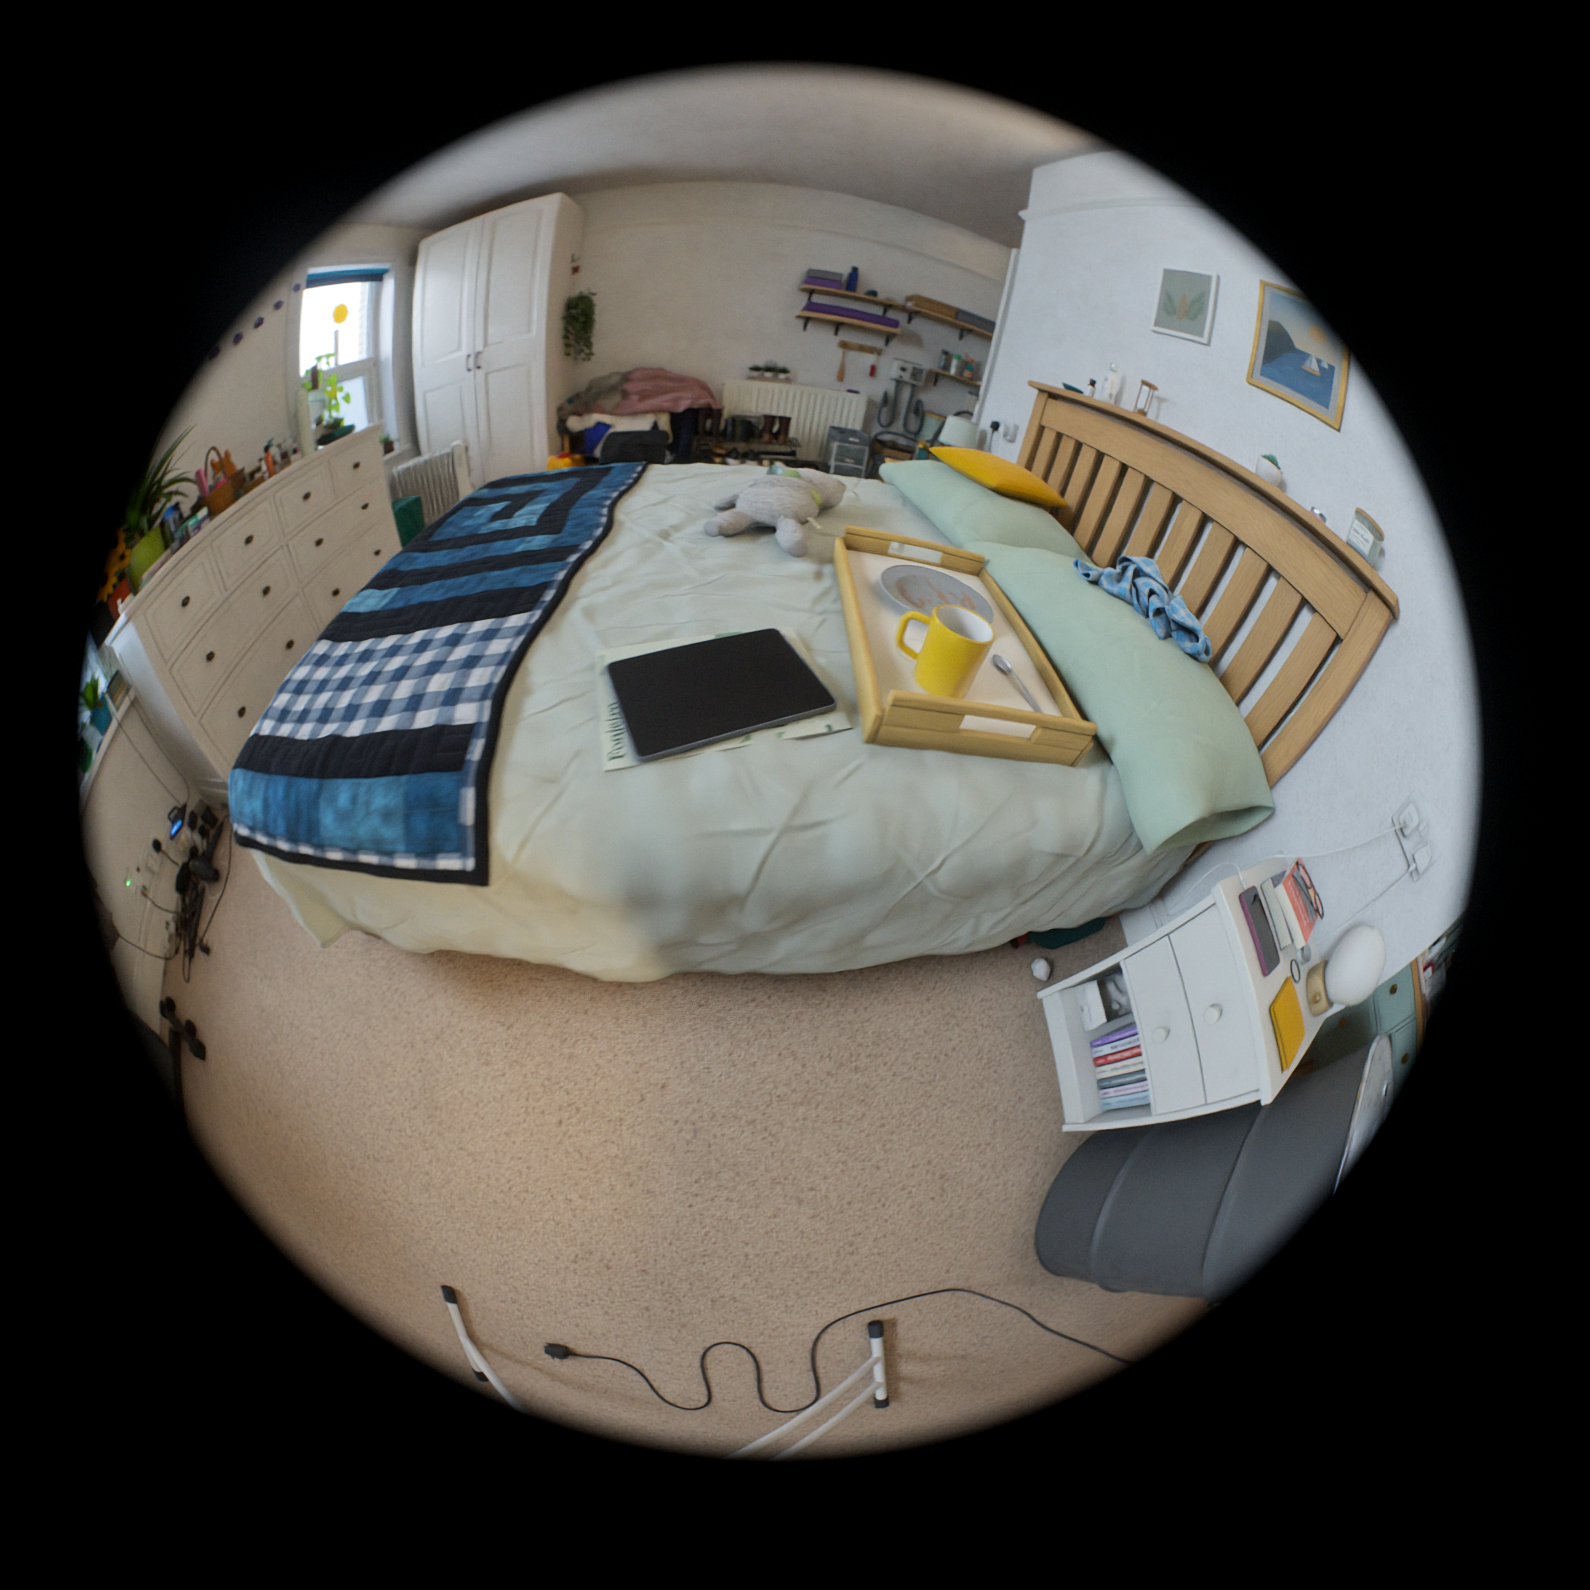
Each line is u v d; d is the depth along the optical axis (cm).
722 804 44.2
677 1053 72.9
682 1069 70.9
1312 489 27.1
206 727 51.4
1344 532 22.6
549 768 43.8
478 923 47.6
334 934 48.0
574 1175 51.6
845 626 67.1
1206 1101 31.6
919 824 46.6
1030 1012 82.9
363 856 36.4
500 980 74.9
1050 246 59.8
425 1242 26.5
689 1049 73.8
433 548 77.6
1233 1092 26.8
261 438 51.1
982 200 74.7
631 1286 35.8
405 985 67.2
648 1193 52.3
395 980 67.0
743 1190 55.5
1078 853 50.8
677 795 44.1
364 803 35.9
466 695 48.1
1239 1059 28.9
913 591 72.2
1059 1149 59.1
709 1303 35.5
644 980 59.9
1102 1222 31.7
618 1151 57.3
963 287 167.2
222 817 69.7
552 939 51.4
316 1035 49.0
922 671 54.0
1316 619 35.7
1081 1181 46.5
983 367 221.5
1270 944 34.4
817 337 211.4
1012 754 52.6
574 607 64.5
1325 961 27.3
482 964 76.0
